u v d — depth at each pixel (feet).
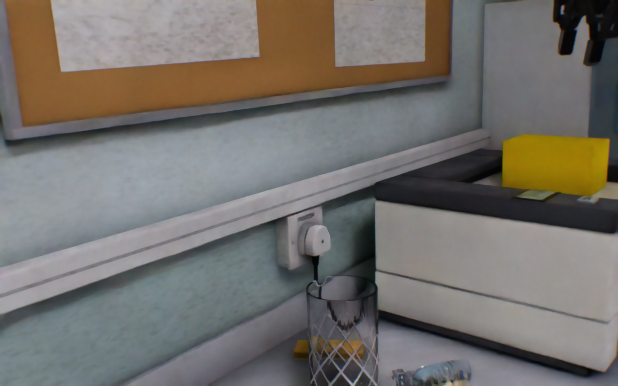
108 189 2.346
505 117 4.812
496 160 3.791
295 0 2.984
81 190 2.258
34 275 2.059
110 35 2.226
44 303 2.194
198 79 2.569
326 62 3.226
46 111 2.073
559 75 4.503
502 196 2.845
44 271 2.085
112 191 2.361
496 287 2.929
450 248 3.049
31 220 2.123
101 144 2.302
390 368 2.902
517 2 4.583
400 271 3.272
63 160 2.190
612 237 2.549
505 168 3.401
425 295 3.199
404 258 3.239
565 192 3.220
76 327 2.305
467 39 4.587
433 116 4.306
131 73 2.315
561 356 2.787
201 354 2.766
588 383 2.705
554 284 2.743
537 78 4.604
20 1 1.966
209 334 2.847
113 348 2.444
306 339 3.230
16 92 1.969
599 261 2.597
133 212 2.446
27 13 1.988
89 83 2.185
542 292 2.786
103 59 2.215
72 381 2.317
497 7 4.682
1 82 1.949
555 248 2.708
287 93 3.014
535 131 4.691
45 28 2.039
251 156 2.933
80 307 2.309
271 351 3.116
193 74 2.546
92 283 2.337
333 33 3.245
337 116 3.432
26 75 2.008
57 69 2.087
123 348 2.481
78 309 2.303
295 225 3.091
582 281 2.660
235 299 2.956
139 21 2.314
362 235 3.765
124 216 2.415
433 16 4.055
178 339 2.703
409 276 3.244
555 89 4.540
